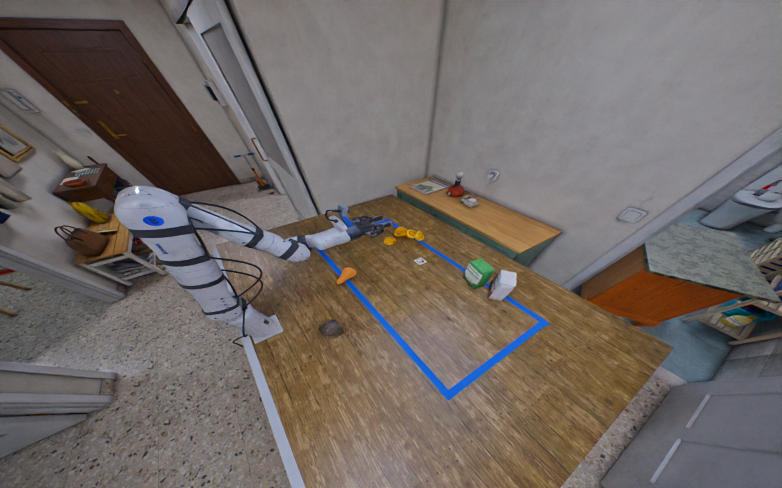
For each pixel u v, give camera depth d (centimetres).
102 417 135.6
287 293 107.1
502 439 65.3
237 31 99.5
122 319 186.9
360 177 180.0
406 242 134.5
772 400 97.3
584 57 94.3
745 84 71.0
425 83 150.0
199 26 135.5
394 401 72.9
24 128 229.1
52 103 236.2
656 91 85.0
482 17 113.6
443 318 95.5
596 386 75.1
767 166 243.1
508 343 86.7
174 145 308.0
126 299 202.5
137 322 184.4
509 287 90.5
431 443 64.9
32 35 205.1
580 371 78.7
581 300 101.0
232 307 66.5
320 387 76.4
